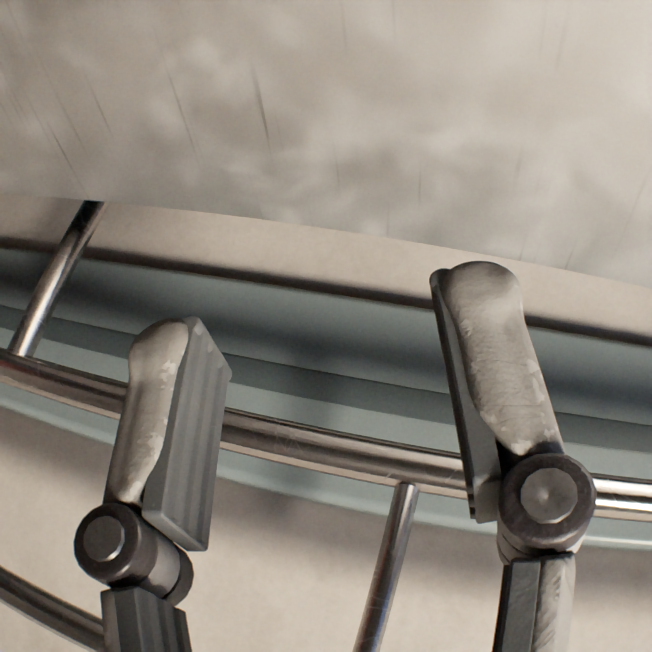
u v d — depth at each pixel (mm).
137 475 77
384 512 349
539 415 69
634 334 407
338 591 343
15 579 256
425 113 223
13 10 206
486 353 76
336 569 351
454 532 354
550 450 66
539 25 171
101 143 285
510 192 248
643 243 247
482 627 319
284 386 395
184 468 80
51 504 390
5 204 566
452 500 344
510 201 253
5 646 330
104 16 207
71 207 544
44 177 324
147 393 86
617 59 171
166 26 209
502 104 207
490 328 78
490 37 182
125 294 451
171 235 505
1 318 456
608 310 420
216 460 92
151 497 75
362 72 212
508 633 53
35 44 226
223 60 221
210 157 278
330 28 197
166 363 89
